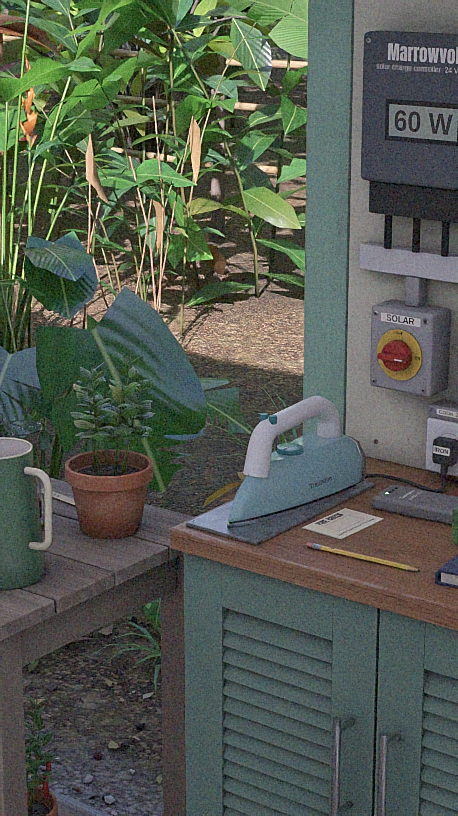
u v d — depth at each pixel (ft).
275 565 7.349
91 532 8.464
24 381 15.522
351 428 8.719
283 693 7.578
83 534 8.522
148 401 8.218
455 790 7.097
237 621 7.672
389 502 7.865
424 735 7.148
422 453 8.479
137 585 8.372
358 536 7.590
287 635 7.508
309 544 7.441
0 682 7.595
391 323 8.175
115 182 22.565
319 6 8.275
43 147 21.495
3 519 7.733
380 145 7.967
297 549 7.435
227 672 7.771
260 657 7.650
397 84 7.831
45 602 7.679
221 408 16.030
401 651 7.089
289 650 7.529
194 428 15.041
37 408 15.323
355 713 7.328
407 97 7.814
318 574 7.209
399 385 8.231
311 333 8.779
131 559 8.190
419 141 7.822
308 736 7.544
